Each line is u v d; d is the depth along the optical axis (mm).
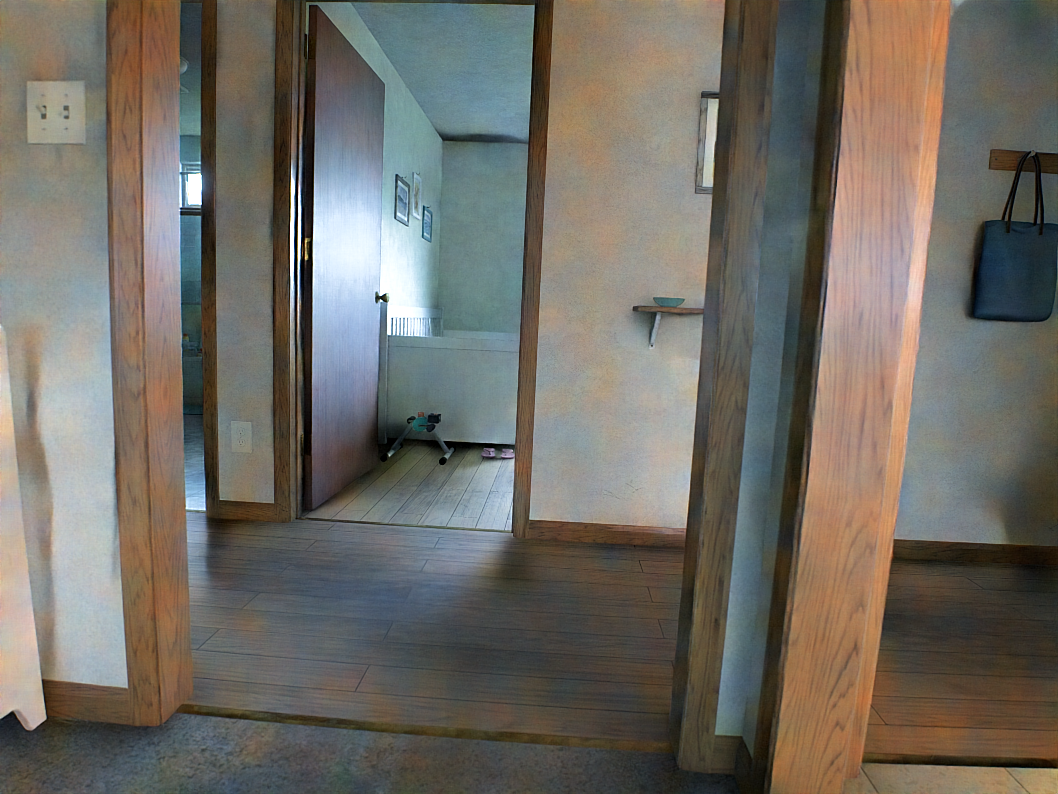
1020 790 1217
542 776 1231
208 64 2406
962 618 1993
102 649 1302
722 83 1193
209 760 1220
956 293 2392
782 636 1060
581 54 2349
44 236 1196
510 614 1914
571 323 2477
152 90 1180
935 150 1094
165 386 1283
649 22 2323
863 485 1012
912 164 947
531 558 2371
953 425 2456
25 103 1165
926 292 2397
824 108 980
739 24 1090
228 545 2345
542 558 2376
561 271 2454
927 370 2434
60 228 1193
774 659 1084
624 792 1196
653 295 2449
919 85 931
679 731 1276
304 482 2749
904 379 1145
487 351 4196
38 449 1252
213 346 2542
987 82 2289
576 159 2398
